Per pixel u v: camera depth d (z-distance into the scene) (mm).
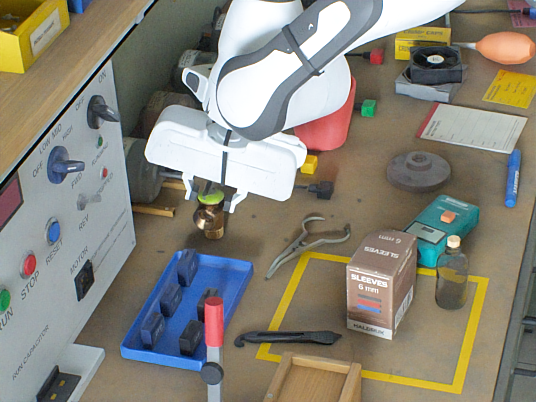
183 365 1448
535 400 2566
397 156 1788
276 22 1438
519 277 1568
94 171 1412
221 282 1580
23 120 1028
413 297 1534
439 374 1427
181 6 2052
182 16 2063
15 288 1257
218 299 1134
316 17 1295
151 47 1946
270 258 1622
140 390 1427
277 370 1350
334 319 1515
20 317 1278
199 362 1437
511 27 2132
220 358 1152
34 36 1104
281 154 1558
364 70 2029
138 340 1494
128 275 1605
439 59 1952
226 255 1632
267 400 1312
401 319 1502
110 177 1460
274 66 1335
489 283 1560
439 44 2023
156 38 1962
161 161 1587
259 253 1632
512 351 1454
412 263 1492
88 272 1428
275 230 1673
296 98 1371
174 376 1444
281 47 1326
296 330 1501
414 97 1948
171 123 1547
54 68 1101
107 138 1435
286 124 1392
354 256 1456
